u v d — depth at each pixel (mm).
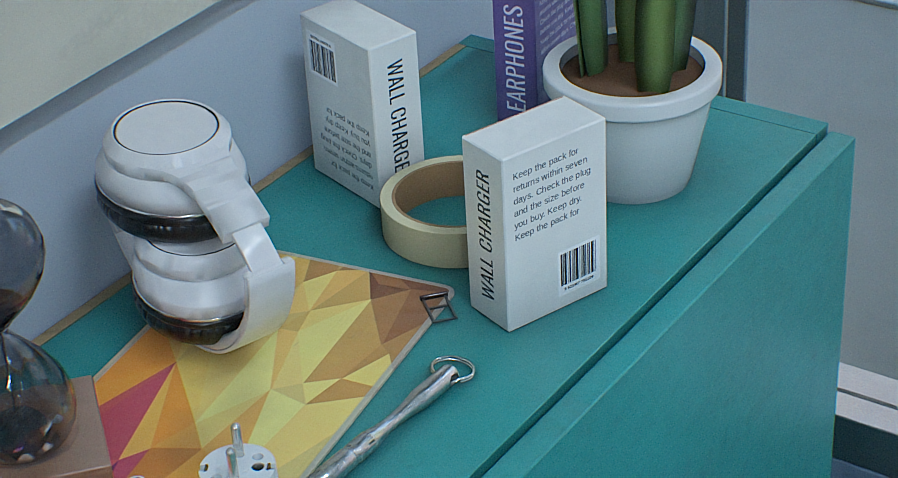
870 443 1536
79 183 1071
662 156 1131
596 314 1058
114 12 1028
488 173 1003
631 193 1148
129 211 998
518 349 1033
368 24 1134
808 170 1188
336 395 1003
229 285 1003
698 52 1155
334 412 990
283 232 1148
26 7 972
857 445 1545
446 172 1164
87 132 1065
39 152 1037
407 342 1041
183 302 1000
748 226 1135
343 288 1089
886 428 1524
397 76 1127
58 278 1077
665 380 1067
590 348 1031
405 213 1158
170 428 985
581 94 1114
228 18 1142
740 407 1178
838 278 1267
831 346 1293
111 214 1010
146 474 954
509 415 984
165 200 986
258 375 1021
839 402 1556
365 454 952
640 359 1030
